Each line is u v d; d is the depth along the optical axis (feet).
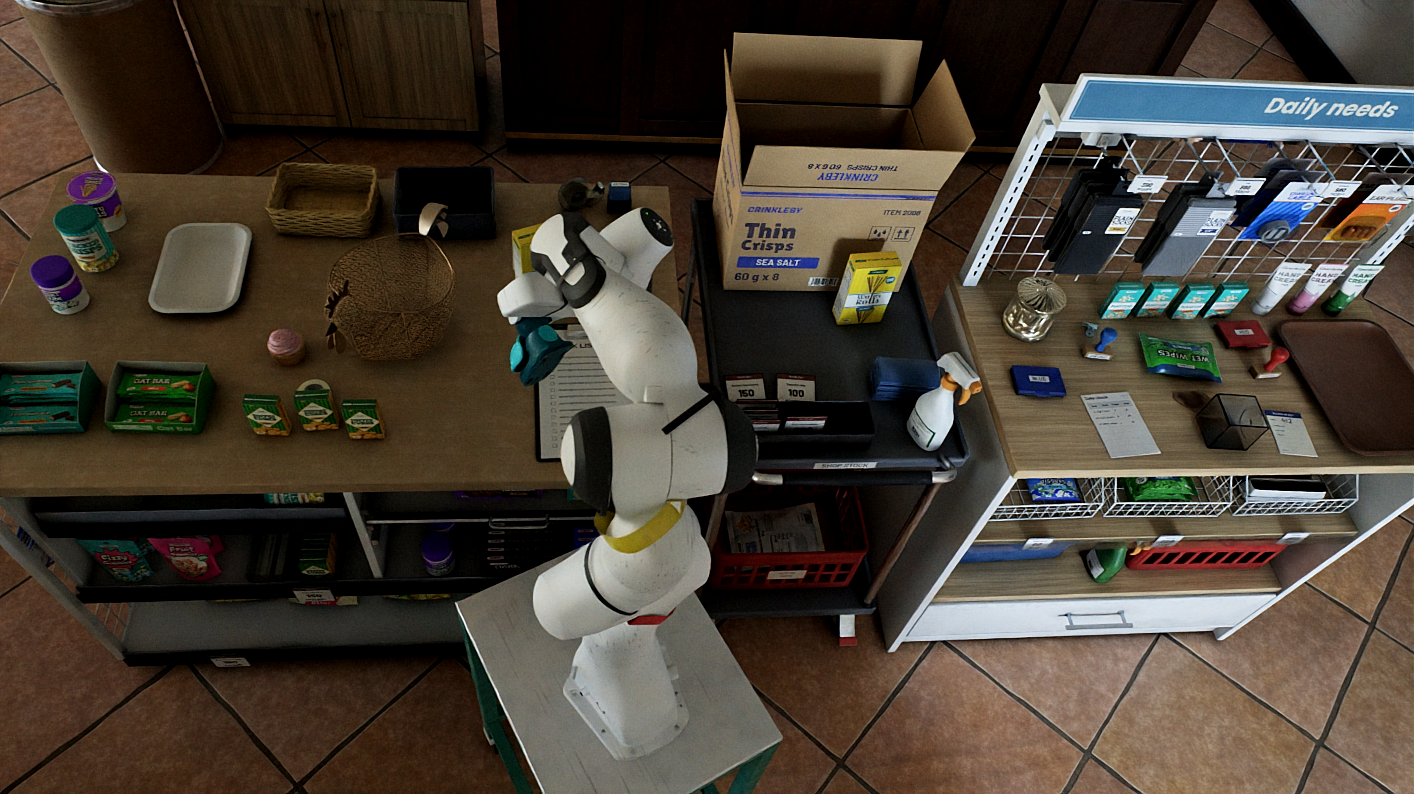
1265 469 5.953
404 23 10.097
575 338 5.994
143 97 9.760
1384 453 6.023
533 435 5.559
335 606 7.479
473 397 5.677
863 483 5.655
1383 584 9.055
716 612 7.640
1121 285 6.370
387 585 6.678
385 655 7.334
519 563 6.596
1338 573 9.079
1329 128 5.416
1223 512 6.931
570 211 6.693
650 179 11.430
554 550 6.644
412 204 6.572
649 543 3.408
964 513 6.509
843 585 7.856
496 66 12.437
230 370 5.622
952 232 11.396
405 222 6.240
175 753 7.134
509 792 7.201
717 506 6.281
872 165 5.693
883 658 8.125
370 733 7.355
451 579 6.683
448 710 7.515
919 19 10.284
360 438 5.424
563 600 4.073
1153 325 6.589
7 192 10.299
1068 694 8.095
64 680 7.366
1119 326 6.551
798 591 7.818
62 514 5.737
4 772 6.945
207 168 10.812
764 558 7.322
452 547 6.637
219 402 5.484
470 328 5.985
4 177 10.424
